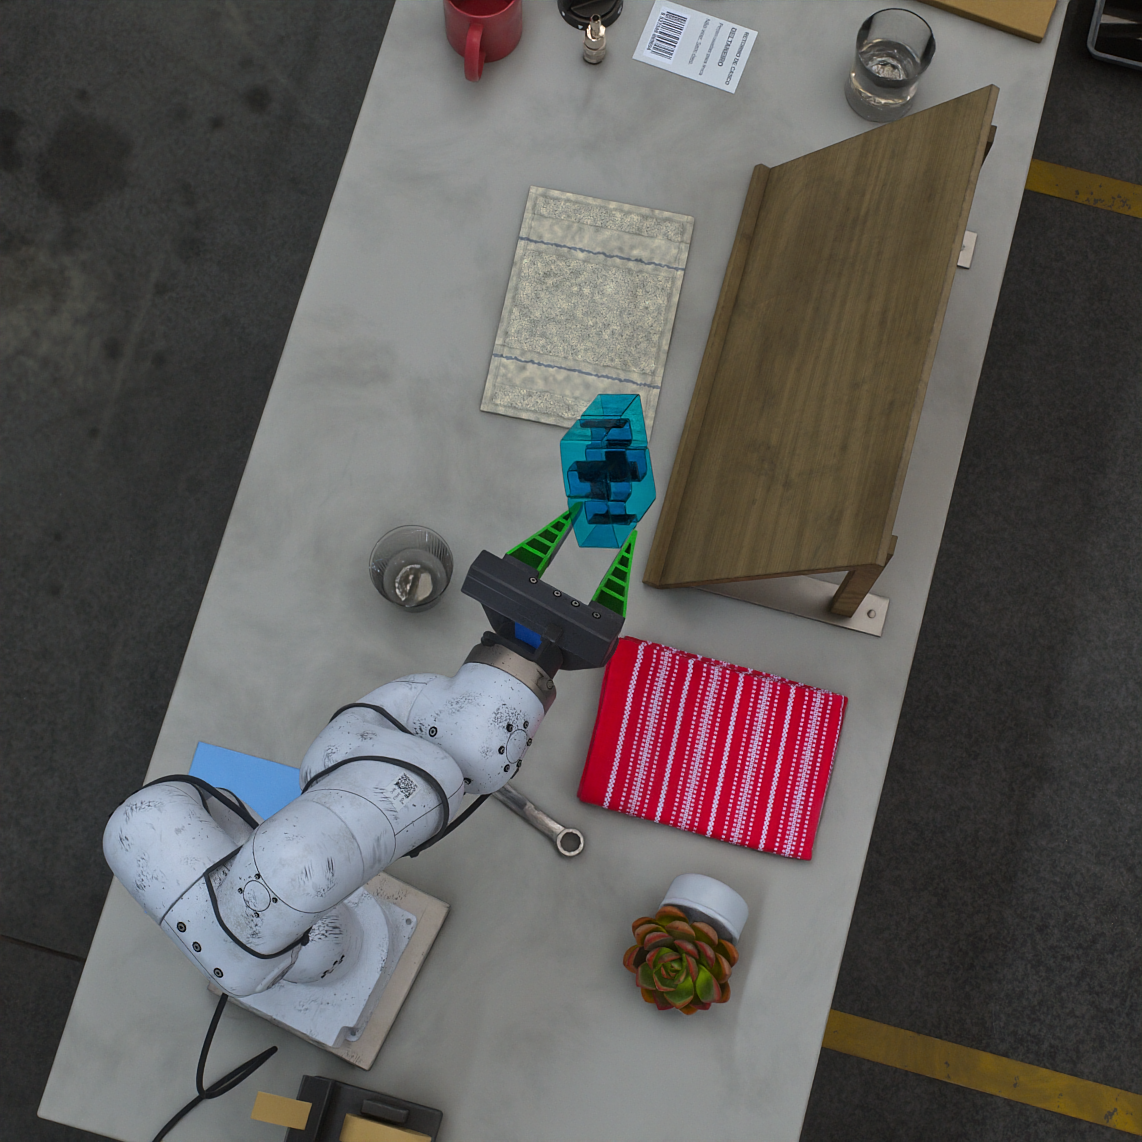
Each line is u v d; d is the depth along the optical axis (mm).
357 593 2041
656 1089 1929
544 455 2076
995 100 1856
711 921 1918
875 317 1880
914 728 2799
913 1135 2673
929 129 1915
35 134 3002
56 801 2771
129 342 2927
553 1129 1920
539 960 1957
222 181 2986
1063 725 2801
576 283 2115
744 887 1974
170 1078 1930
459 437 2080
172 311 2938
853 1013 2709
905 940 2732
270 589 2042
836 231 1987
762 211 2119
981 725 2801
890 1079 2689
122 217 2972
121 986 1950
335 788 1480
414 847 1526
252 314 2937
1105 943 2732
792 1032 1942
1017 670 2819
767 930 1964
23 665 2815
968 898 2745
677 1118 1923
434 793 1518
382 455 2075
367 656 2026
